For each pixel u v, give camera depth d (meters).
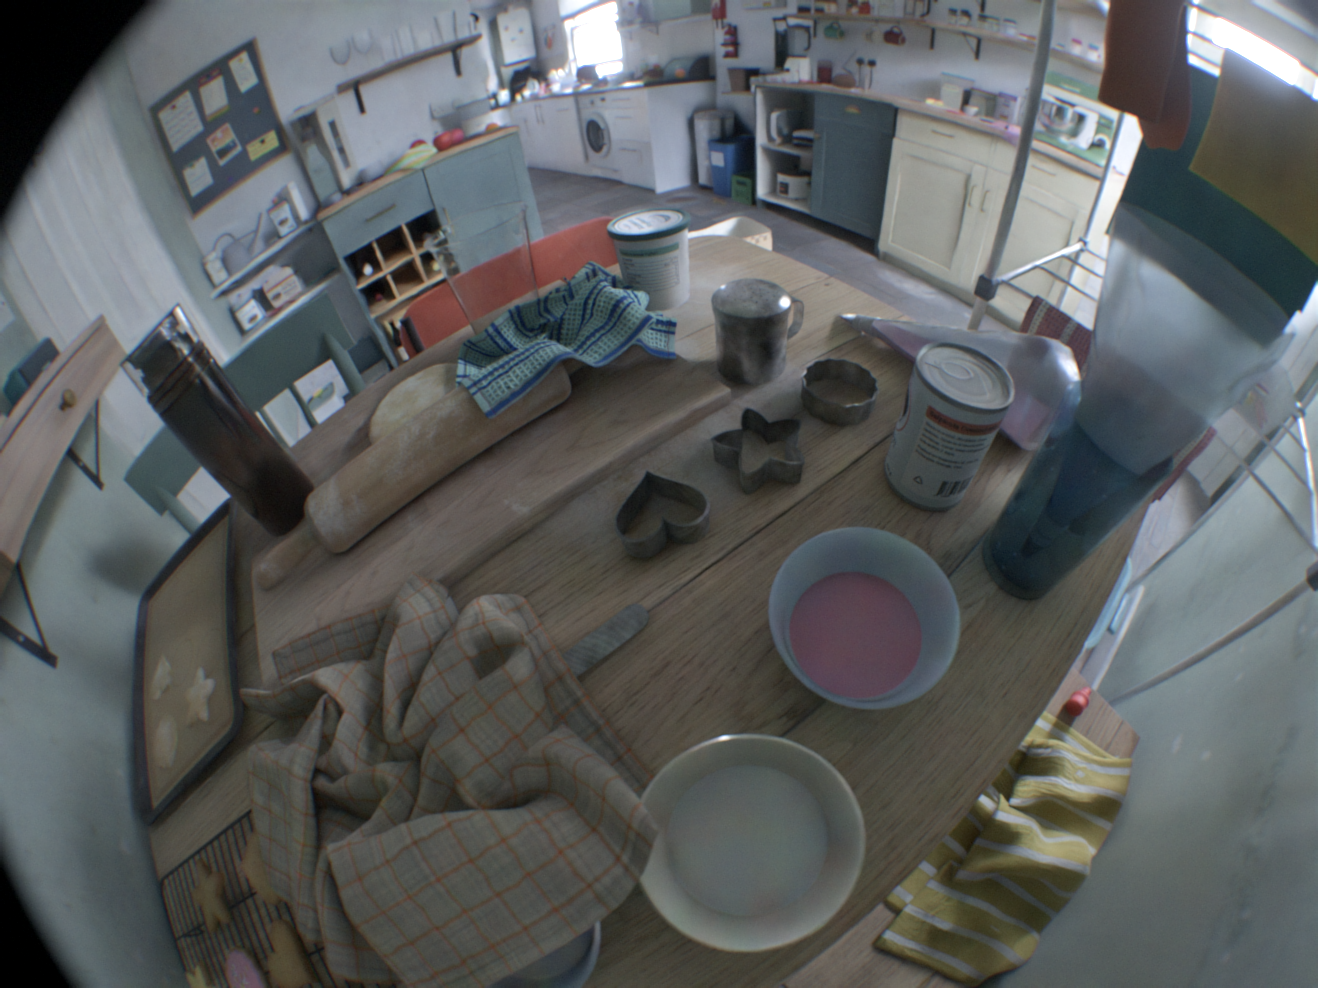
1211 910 0.162
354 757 0.215
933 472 0.320
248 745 0.250
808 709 0.279
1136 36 0.134
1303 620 0.267
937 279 1.968
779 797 0.232
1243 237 0.318
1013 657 0.286
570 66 3.224
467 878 0.172
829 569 0.303
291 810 0.179
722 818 0.227
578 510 0.367
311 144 0.883
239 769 0.235
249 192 0.836
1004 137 1.175
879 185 1.852
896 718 0.272
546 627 0.314
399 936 0.146
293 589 0.314
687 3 1.790
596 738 0.271
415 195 1.158
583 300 0.394
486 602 0.291
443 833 0.181
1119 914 0.269
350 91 0.848
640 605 0.308
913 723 0.269
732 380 0.440
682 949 0.201
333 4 0.482
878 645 0.278
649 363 0.437
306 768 0.193
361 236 1.121
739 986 0.187
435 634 0.291
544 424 0.398
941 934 0.385
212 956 0.123
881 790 0.248
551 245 0.571
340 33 0.612
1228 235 0.336
